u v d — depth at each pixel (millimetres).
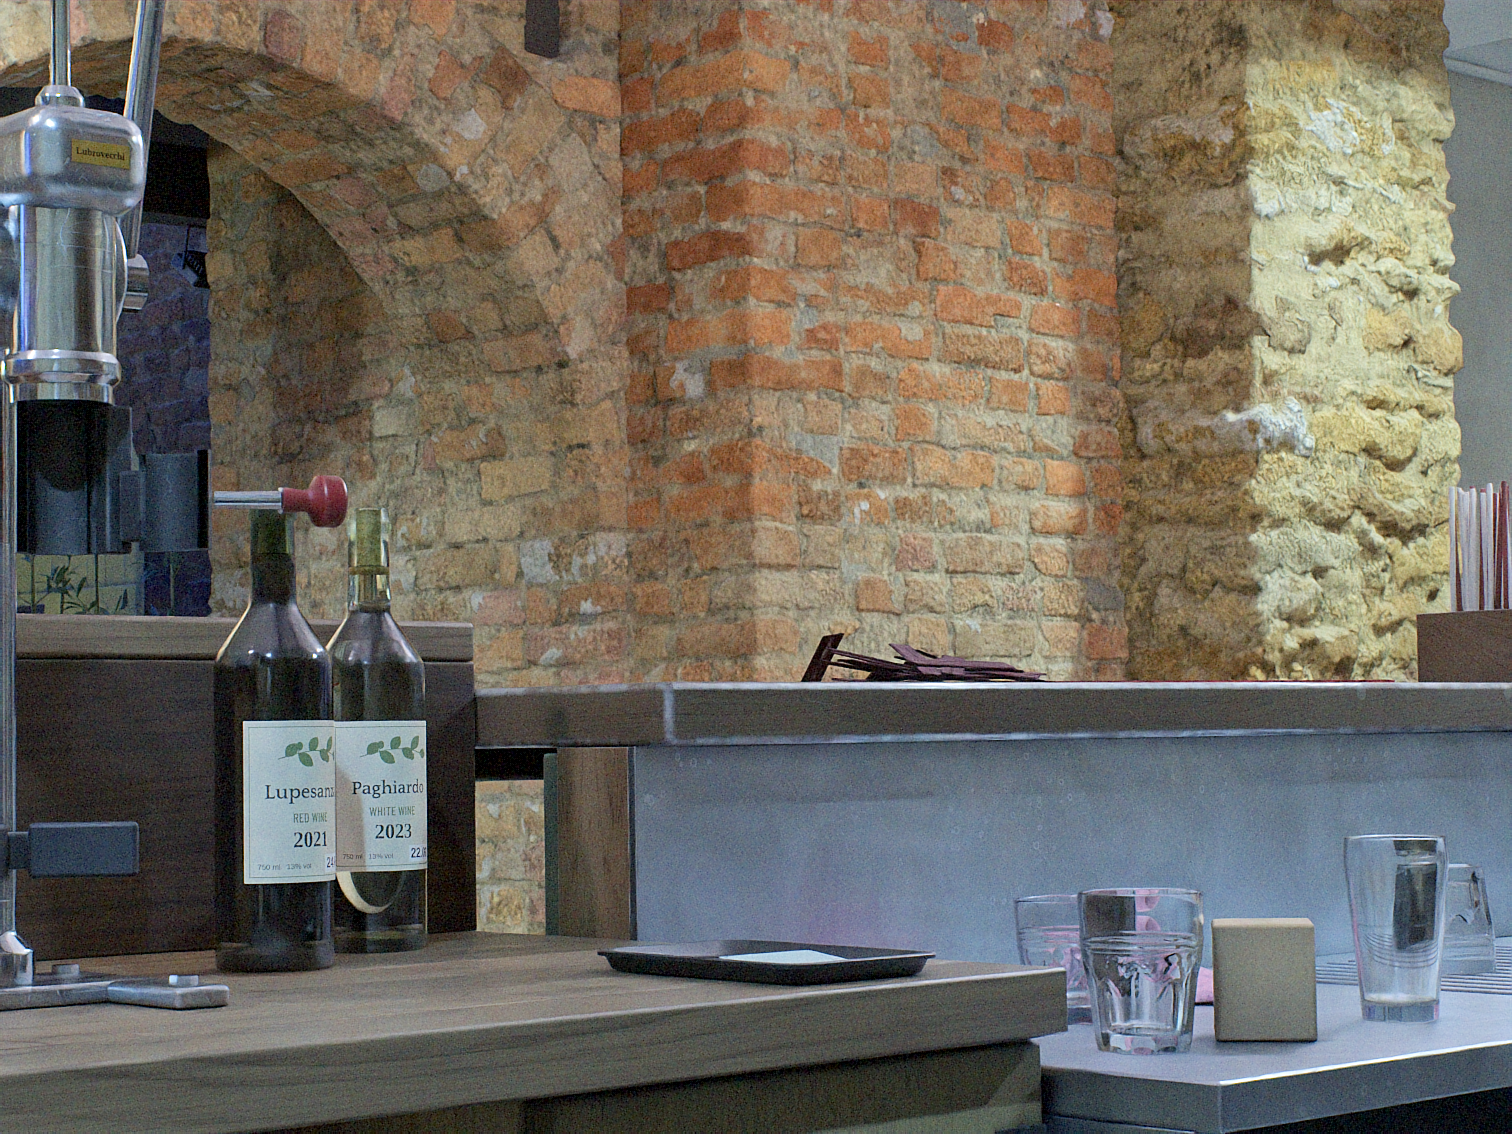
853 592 5015
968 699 2225
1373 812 2629
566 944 2005
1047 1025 1725
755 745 2124
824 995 1604
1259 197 5303
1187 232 5406
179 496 1554
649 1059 1516
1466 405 7752
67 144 1516
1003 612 5267
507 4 4972
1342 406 5450
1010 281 5322
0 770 1589
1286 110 5363
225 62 4710
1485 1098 2107
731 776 2106
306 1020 1481
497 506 5258
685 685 2033
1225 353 5334
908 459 5126
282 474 5782
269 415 5822
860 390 5043
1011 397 5310
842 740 2135
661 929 2053
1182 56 5435
